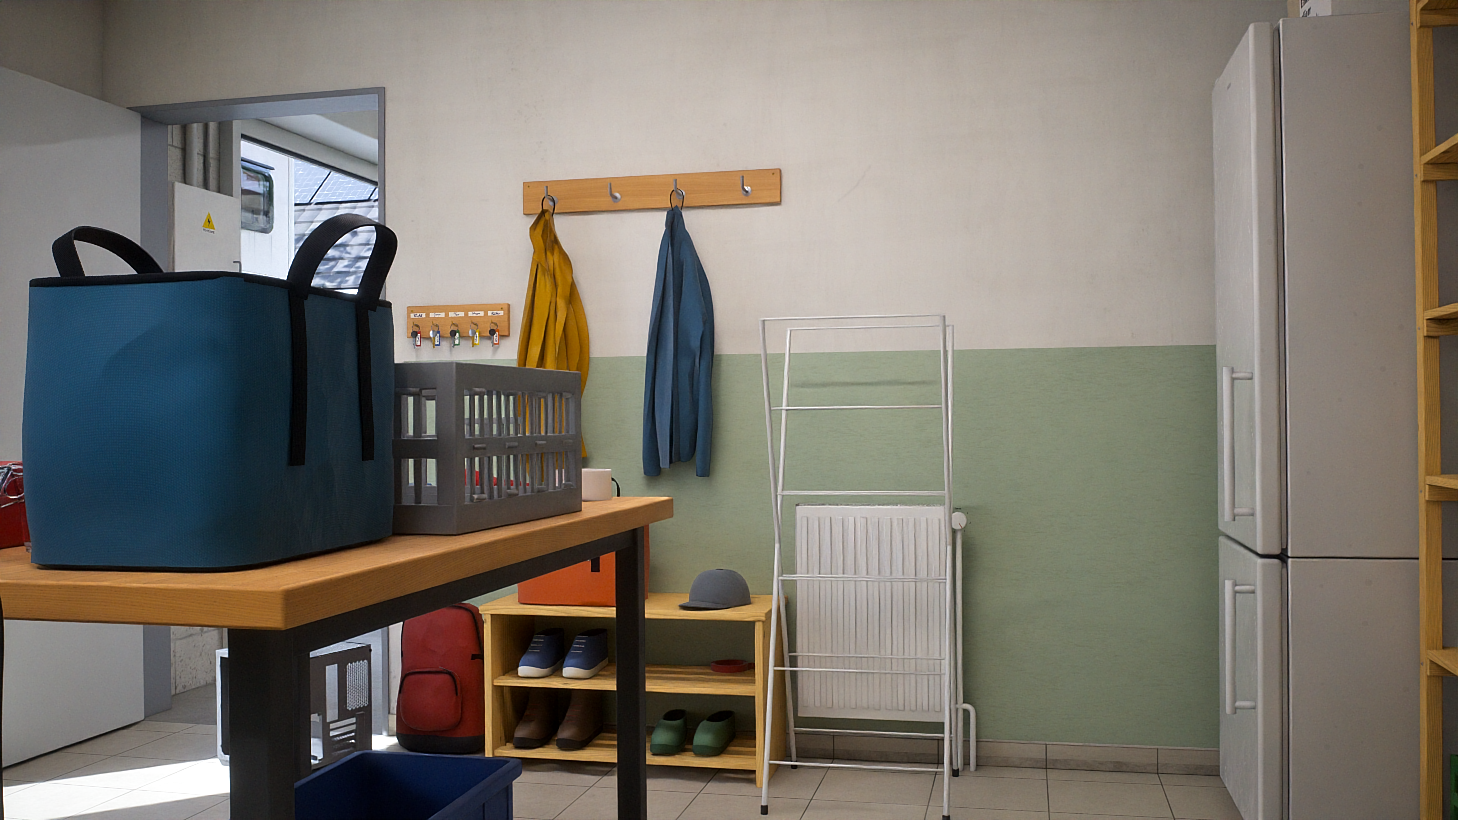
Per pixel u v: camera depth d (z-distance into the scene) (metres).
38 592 1.097
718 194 3.873
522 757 3.845
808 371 3.829
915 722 3.752
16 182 3.767
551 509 1.772
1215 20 3.578
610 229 3.969
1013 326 3.698
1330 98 2.797
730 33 3.889
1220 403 3.342
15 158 3.764
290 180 8.348
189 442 1.138
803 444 3.831
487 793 1.983
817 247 3.826
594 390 3.977
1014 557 3.693
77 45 4.262
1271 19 3.545
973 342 3.723
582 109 3.992
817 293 3.825
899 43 3.775
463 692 3.852
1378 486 2.771
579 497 1.874
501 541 1.482
